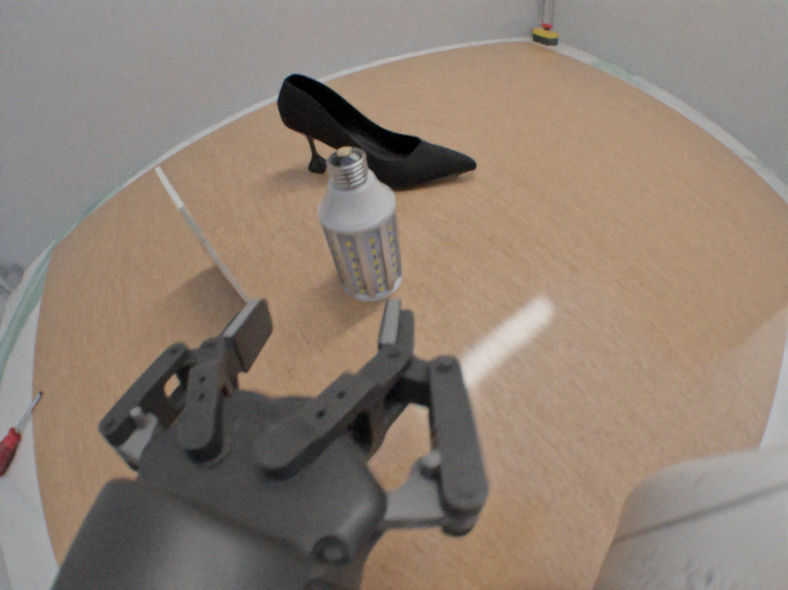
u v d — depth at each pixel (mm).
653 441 193
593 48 753
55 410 251
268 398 104
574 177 374
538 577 155
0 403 254
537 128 448
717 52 378
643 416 207
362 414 104
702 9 322
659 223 320
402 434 231
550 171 383
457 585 162
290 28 527
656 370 226
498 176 381
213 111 572
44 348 307
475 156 408
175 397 125
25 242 414
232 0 408
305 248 342
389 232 245
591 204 344
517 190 364
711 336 230
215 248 360
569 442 209
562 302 276
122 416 89
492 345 262
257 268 334
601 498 180
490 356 257
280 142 485
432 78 589
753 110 378
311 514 67
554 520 179
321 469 79
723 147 449
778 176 396
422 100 523
